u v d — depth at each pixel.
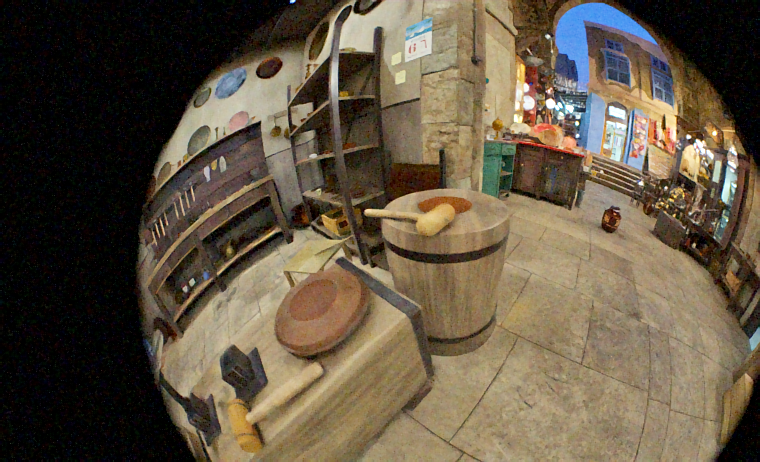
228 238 1.204
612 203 3.262
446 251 0.545
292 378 0.283
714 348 0.547
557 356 0.867
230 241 1.159
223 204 0.864
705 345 0.625
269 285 1.223
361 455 0.494
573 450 0.491
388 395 0.483
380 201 1.465
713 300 0.973
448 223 0.576
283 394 0.228
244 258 1.579
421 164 1.020
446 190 0.851
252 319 0.929
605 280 1.314
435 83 0.683
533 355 0.884
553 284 1.283
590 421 0.577
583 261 1.507
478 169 1.110
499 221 0.594
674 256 1.729
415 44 0.535
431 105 0.781
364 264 1.419
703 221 1.440
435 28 0.428
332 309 0.370
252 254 1.640
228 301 1.014
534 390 0.743
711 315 0.826
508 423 0.636
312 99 1.076
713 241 1.228
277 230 1.581
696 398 0.372
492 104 2.107
